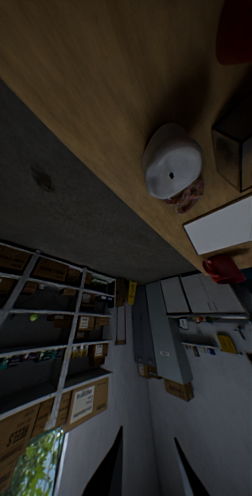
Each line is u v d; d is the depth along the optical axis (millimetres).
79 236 1662
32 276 1862
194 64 144
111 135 183
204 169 220
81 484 1745
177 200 260
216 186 246
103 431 2046
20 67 147
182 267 2490
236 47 116
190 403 2348
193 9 126
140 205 281
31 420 1346
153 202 274
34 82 153
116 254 2070
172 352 2387
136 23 129
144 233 1594
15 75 151
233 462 1941
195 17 129
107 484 109
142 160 207
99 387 1836
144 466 2301
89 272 2536
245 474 1872
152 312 2982
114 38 133
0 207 1289
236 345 2187
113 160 207
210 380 2261
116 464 125
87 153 200
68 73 147
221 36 127
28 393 1516
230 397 2075
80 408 1618
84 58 140
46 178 1025
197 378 2377
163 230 353
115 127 176
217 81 152
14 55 143
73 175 999
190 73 147
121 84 150
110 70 144
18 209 1301
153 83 150
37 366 1772
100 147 194
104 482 110
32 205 1253
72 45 136
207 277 2355
